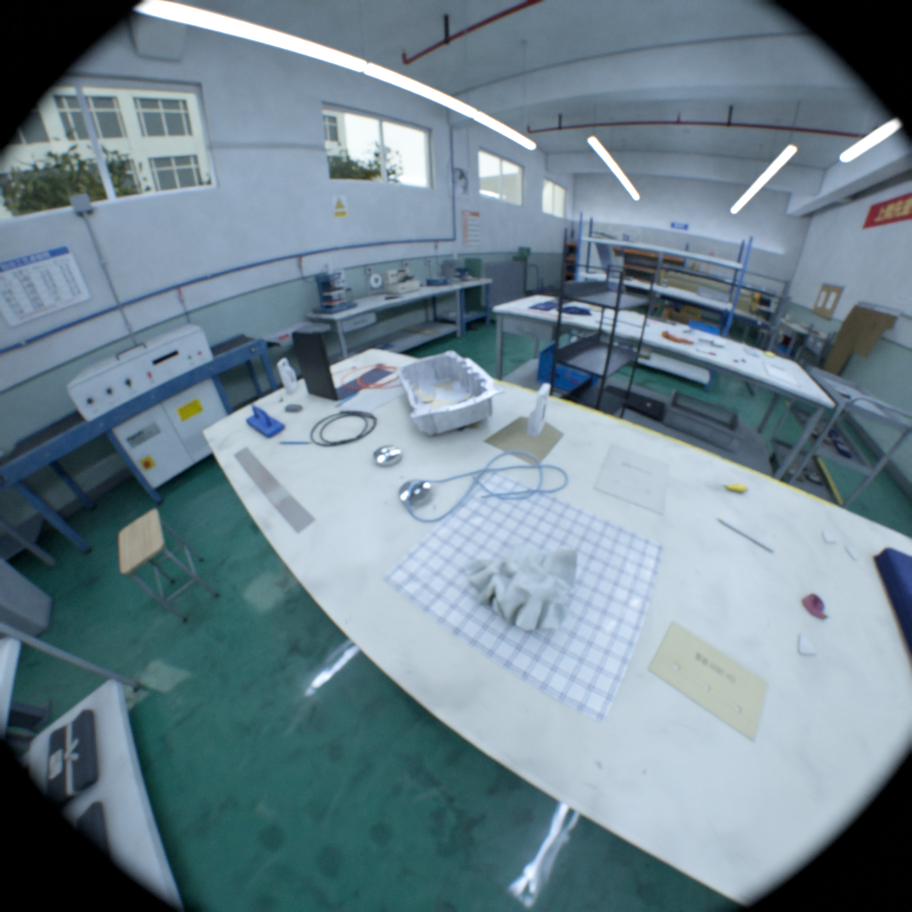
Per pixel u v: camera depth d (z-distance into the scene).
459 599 0.458
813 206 2.996
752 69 1.131
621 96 1.980
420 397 1.003
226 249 2.029
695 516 0.553
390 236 3.416
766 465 1.566
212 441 0.856
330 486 0.679
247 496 0.649
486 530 0.571
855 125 1.307
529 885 0.407
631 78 1.741
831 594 0.337
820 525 0.467
